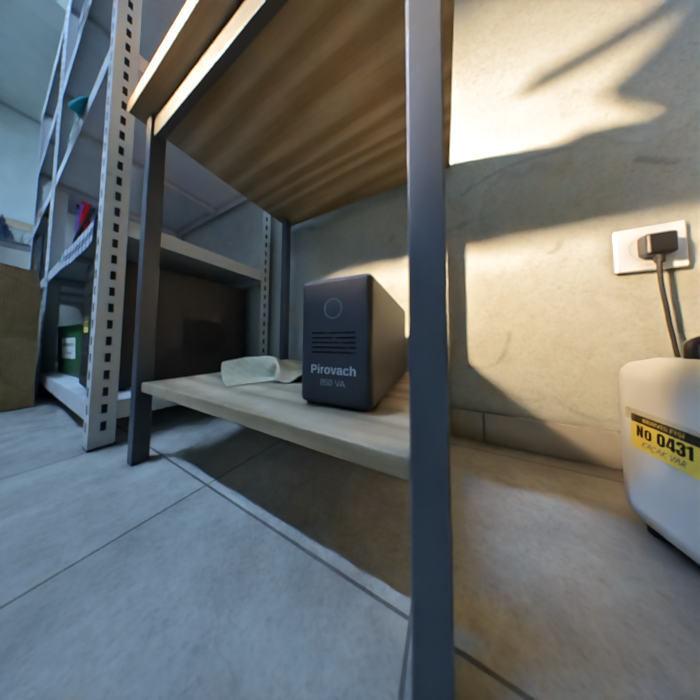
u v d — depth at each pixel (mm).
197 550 211
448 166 495
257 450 405
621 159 371
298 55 304
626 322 359
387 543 220
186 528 236
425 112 130
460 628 155
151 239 379
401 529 236
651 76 358
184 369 627
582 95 400
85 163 756
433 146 127
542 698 124
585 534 231
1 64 1879
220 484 309
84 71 797
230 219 990
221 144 443
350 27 277
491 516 254
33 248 1253
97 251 421
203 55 299
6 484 306
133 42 460
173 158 733
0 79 1987
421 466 122
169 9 647
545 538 226
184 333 628
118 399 439
